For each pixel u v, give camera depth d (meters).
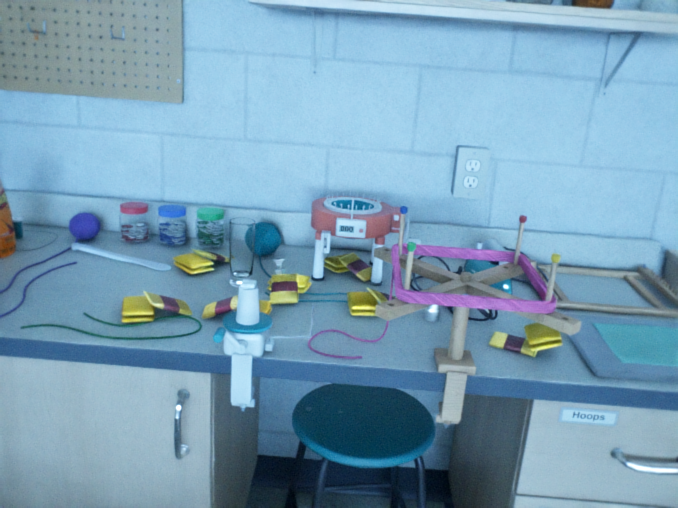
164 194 1.599
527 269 1.043
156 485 1.149
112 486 1.153
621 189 1.549
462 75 1.481
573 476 1.109
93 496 1.161
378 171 1.558
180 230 1.527
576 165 1.539
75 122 1.550
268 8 1.452
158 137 1.554
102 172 1.586
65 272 1.319
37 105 1.540
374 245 1.474
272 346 1.052
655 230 1.577
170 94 1.488
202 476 1.139
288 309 1.222
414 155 1.545
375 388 1.516
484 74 1.479
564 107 1.494
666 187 1.543
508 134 1.519
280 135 1.540
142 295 1.236
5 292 1.206
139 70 1.474
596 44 1.449
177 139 1.553
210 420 1.104
